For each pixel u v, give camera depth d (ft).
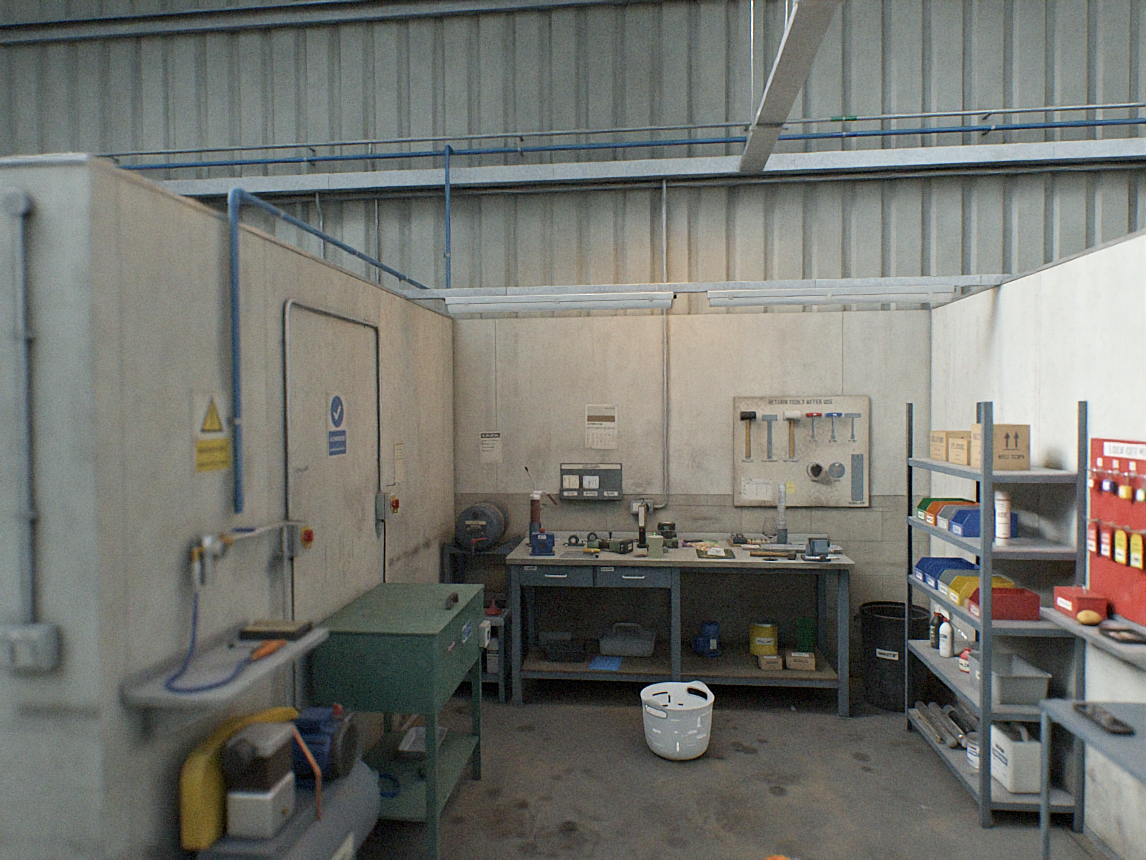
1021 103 15.985
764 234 16.665
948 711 13.184
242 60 17.874
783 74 11.430
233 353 8.112
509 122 17.296
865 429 16.248
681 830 10.566
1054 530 11.158
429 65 17.378
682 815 10.954
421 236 17.495
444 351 16.585
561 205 17.117
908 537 13.727
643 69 16.842
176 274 7.300
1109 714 7.687
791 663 14.868
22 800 6.383
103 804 6.306
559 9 17.017
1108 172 15.828
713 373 16.637
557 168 16.559
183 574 7.385
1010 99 16.093
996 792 10.761
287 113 17.782
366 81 17.632
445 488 16.610
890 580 16.324
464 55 17.282
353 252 11.257
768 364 16.501
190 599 7.494
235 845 7.087
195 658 7.440
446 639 9.929
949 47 16.117
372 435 12.339
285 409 9.392
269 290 9.062
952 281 12.909
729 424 16.624
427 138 16.976
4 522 6.340
